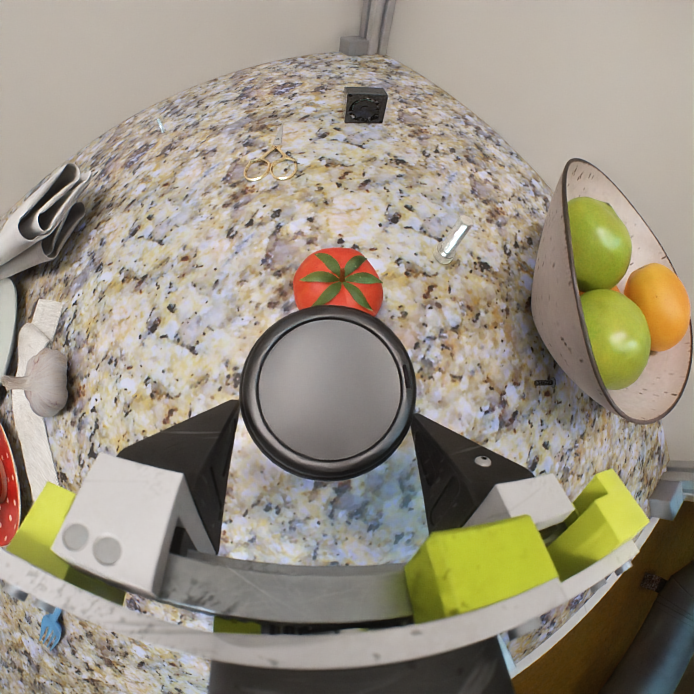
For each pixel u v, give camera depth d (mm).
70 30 107
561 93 169
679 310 104
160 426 191
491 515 60
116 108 243
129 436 187
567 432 210
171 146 255
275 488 189
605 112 141
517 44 163
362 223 238
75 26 107
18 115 141
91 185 240
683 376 108
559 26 112
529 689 647
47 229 155
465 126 291
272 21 234
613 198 161
